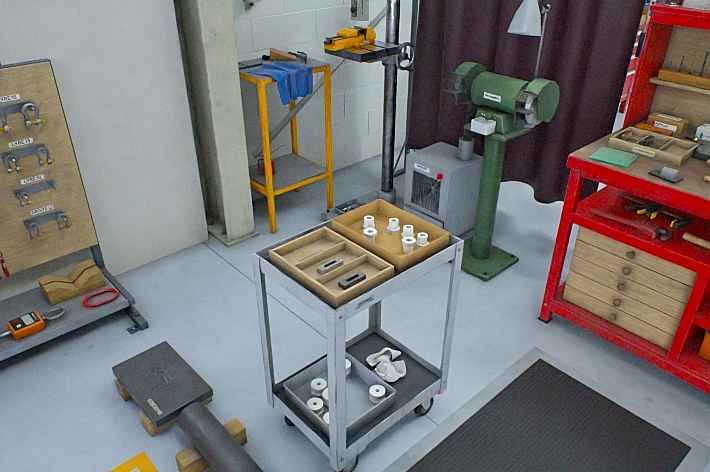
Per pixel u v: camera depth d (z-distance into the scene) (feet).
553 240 11.630
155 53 9.466
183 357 8.681
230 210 11.139
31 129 8.363
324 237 6.602
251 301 9.876
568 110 10.449
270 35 11.761
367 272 6.001
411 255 6.011
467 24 11.585
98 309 8.999
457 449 7.189
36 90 8.211
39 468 7.001
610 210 8.462
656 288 7.919
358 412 6.997
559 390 8.053
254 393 8.057
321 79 12.563
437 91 13.024
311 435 6.671
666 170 7.203
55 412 7.757
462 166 10.784
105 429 7.512
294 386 7.263
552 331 9.208
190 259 11.009
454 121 12.608
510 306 9.765
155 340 9.011
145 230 10.604
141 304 9.800
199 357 8.681
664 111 8.996
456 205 11.144
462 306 9.764
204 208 12.243
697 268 7.240
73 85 8.798
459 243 6.326
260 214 12.558
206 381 8.254
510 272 10.644
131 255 10.606
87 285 9.331
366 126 14.709
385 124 11.712
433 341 8.999
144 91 9.586
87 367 8.495
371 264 6.101
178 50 9.712
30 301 9.174
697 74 8.349
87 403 7.895
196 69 10.558
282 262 5.981
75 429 7.511
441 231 6.436
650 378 8.316
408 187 11.553
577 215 8.262
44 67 8.167
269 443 7.324
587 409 7.763
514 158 12.057
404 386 7.378
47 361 8.603
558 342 8.982
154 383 7.708
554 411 7.726
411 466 6.975
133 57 9.249
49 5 8.172
